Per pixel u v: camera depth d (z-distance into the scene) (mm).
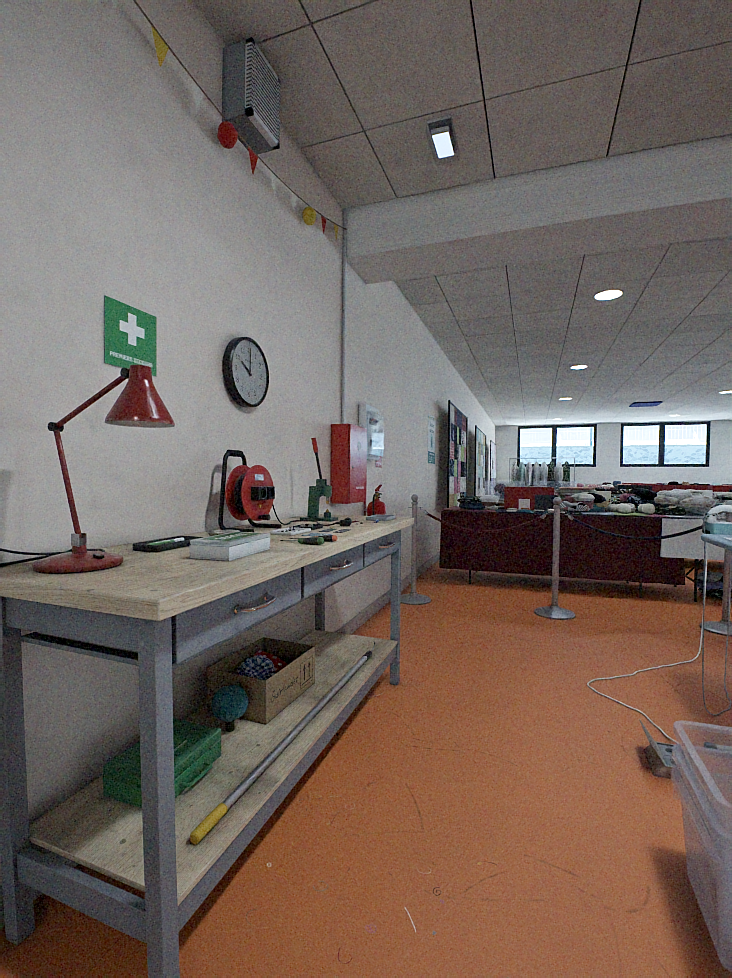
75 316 1251
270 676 1716
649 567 4158
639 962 1010
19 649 1038
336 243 2892
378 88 2030
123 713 1427
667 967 997
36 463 1161
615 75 1934
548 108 2127
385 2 1644
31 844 1072
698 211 2400
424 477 5378
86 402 1033
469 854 1325
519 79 1970
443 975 988
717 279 3925
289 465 2390
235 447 1952
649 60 1858
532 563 4499
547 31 1744
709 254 3490
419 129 2277
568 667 2674
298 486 2487
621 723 2051
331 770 1715
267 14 1690
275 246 2215
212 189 1771
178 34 1572
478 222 2701
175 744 1312
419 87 2022
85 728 1301
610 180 2453
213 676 1660
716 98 2033
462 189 2726
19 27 1078
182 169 1616
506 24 1720
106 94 1315
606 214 2466
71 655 1259
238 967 1001
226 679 1637
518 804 1535
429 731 1989
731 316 4809
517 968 1002
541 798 1564
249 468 1868
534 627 3402
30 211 1126
